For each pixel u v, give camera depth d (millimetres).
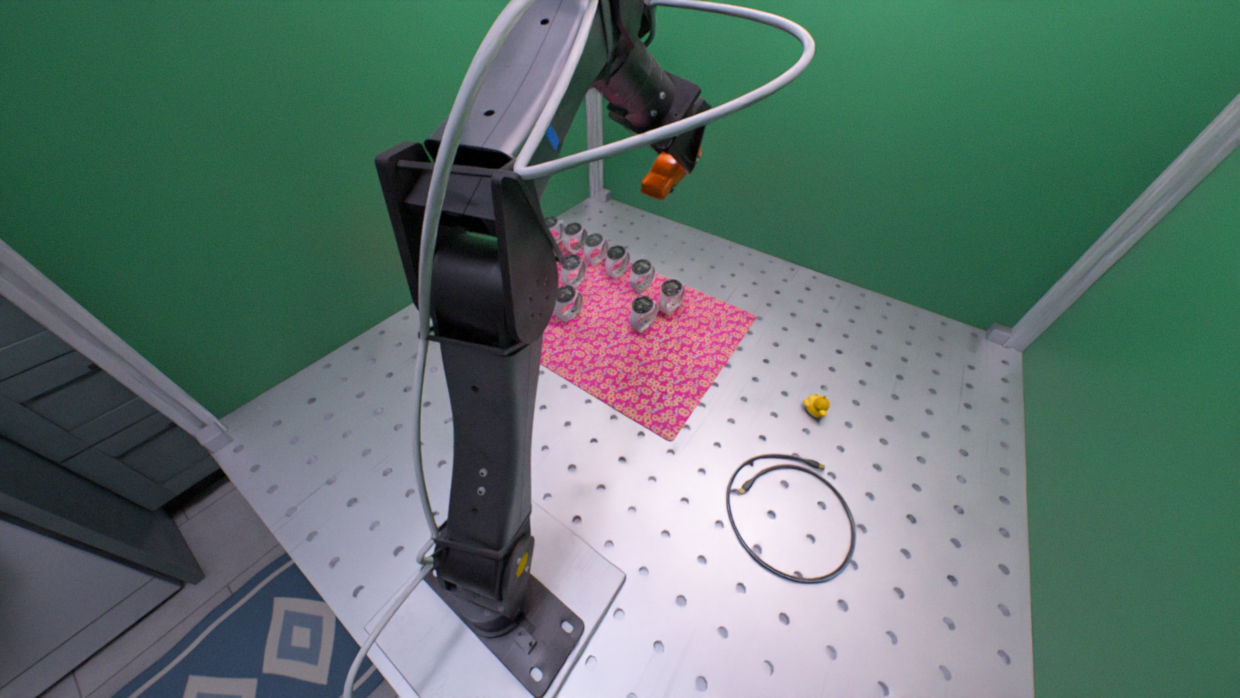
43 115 395
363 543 508
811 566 501
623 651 437
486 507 336
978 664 436
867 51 676
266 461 582
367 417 638
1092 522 450
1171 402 427
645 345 761
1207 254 473
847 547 517
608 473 581
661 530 527
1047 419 607
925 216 761
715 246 1013
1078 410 553
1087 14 531
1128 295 567
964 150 677
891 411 669
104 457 1050
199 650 1046
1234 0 468
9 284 401
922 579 493
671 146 469
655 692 414
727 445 617
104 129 428
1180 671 313
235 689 995
